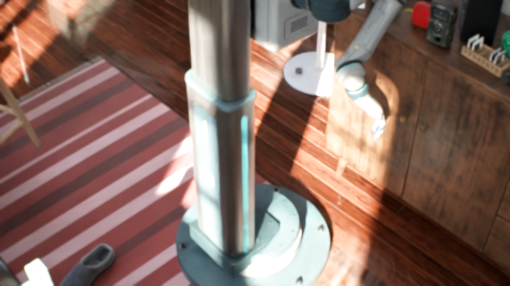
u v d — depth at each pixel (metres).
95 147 2.788
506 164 1.926
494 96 1.834
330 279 2.315
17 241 2.407
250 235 2.159
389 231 2.473
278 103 3.012
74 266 2.250
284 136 2.853
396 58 2.068
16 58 3.283
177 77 3.150
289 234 2.273
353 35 2.161
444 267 2.345
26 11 3.624
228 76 1.720
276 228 2.271
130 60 3.254
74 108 2.976
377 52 2.117
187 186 2.629
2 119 2.922
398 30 2.040
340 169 2.637
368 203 2.576
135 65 3.222
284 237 2.264
